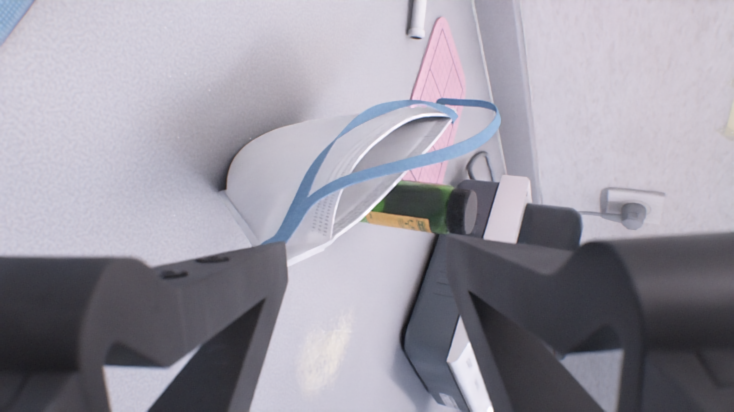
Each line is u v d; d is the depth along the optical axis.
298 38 0.329
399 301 0.535
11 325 0.051
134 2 0.222
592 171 0.844
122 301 0.058
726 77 0.615
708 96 0.647
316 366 0.400
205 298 0.080
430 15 0.516
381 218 0.368
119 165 0.226
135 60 0.227
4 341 0.051
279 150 0.265
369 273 0.464
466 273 0.110
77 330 0.051
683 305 0.051
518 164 0.859
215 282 0.084
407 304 0.556
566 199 0.931
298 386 0.380
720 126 0.680
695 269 0.052
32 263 0.056
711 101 0.652
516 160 0.852
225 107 0.280
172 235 0.258
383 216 0.366
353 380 0.461
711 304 0.051
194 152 0.264
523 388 0.090
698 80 0.633
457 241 0.116
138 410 0.251
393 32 0.448
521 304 0.081
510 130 0.796
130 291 0.059
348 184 0.216
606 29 0.617
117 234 0.229
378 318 0.493
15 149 0.186
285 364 0.362
